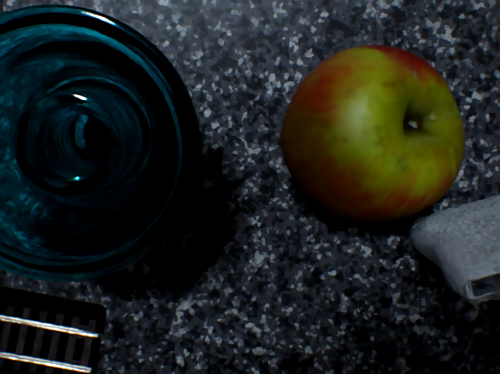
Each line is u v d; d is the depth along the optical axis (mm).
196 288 326
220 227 322
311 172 265
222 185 320
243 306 328
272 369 333
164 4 308
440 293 330
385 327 331
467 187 323
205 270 325
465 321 332
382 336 332
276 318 329
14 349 321
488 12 312
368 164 251
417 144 257
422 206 269
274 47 312
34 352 321
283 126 280
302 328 330
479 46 314
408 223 325
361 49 266
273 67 313
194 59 311
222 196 320
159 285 325
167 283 325
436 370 335
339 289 328
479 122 319
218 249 324
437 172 259
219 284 326
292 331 330
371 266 327
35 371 323
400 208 264
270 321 329
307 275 327
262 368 332
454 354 334
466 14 312
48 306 319
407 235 325
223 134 316
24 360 319
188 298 327
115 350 329
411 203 262
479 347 334
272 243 324
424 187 258
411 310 331
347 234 325
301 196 321
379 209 263
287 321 330
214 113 315
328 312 330
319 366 333
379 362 334
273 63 313
